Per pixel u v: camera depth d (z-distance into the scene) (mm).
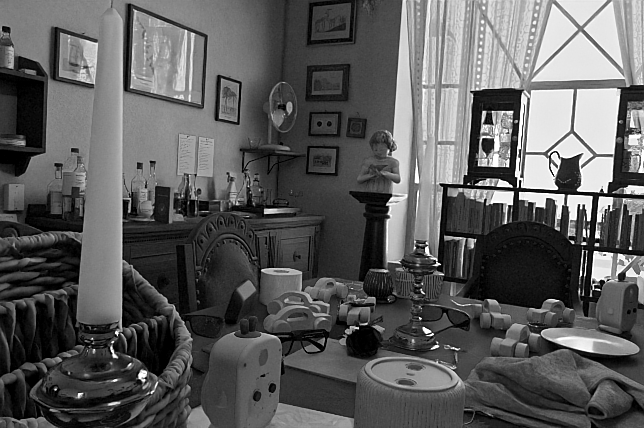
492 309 1421
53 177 2550
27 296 711
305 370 1004
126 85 2870
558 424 833
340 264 4013
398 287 1715
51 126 2520
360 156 3919
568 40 3445
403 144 3879
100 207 400
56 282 747
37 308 635
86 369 398
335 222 4025
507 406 858
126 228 2271
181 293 1502
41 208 2464
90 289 400
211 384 721
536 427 817
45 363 553
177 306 2616
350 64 3942
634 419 866
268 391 755
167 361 744
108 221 402
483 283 2354
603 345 1283
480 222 3085
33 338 627
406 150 3906
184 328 738
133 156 2968
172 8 3135
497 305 1426
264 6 3936
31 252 713
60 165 2434
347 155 3968
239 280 1683
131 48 2871
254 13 3836
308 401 871
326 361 1058
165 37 3086
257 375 729
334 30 3983
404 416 455
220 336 1191
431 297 1689
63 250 754
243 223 1746
